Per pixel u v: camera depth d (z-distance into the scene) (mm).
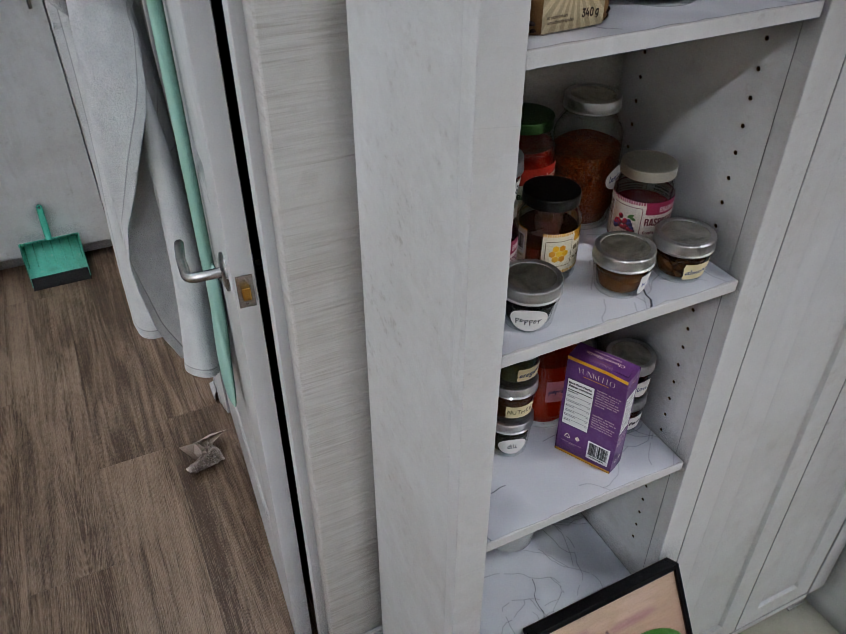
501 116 624
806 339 1080
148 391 2359
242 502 2012
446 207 710
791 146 813
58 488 2052
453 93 636
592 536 1398
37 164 2687
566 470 1095
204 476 2084
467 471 874
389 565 1318
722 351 979
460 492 891
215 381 2264
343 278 1043
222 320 1390
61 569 1851
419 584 1167
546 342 820
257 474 1701
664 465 1103
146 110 1264
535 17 623
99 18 1149
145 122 1269
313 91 877
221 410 2291
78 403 2316
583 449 1094
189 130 1221
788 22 718
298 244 981
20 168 2670
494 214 678
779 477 1302
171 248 1379
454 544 954
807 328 1064
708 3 716
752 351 1012
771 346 1033
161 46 1093
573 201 854
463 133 637
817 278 989
